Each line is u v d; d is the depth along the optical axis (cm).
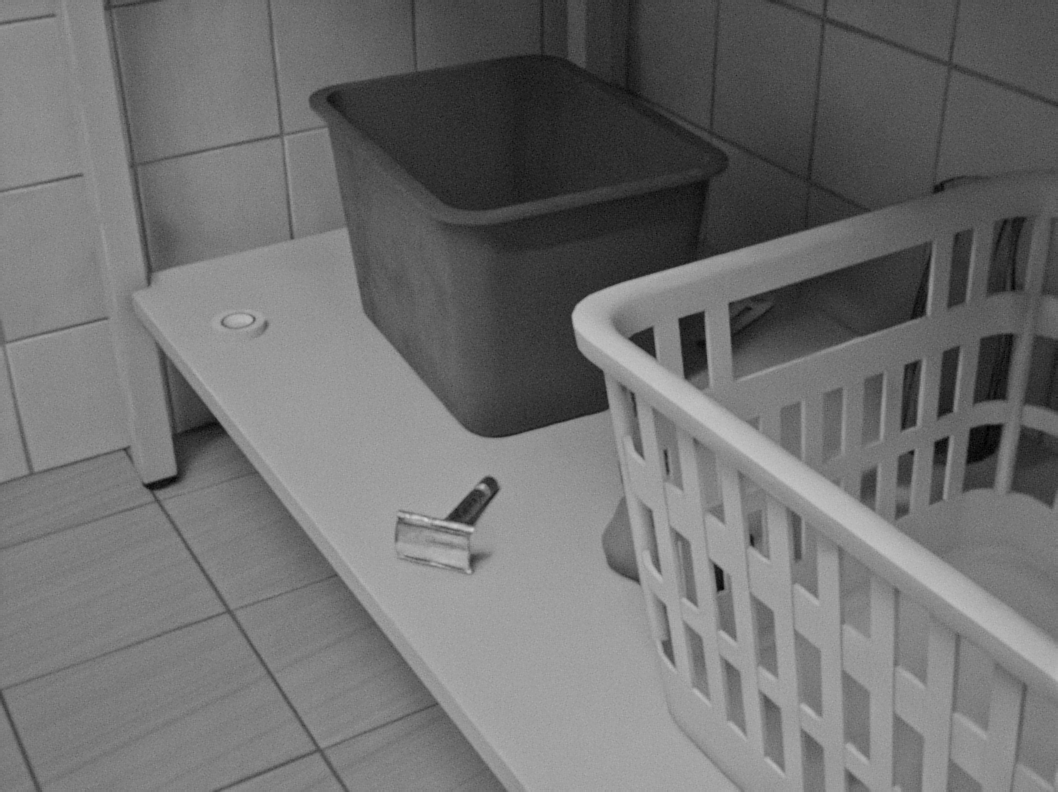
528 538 103.1
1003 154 115.1
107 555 139.2
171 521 144.3
